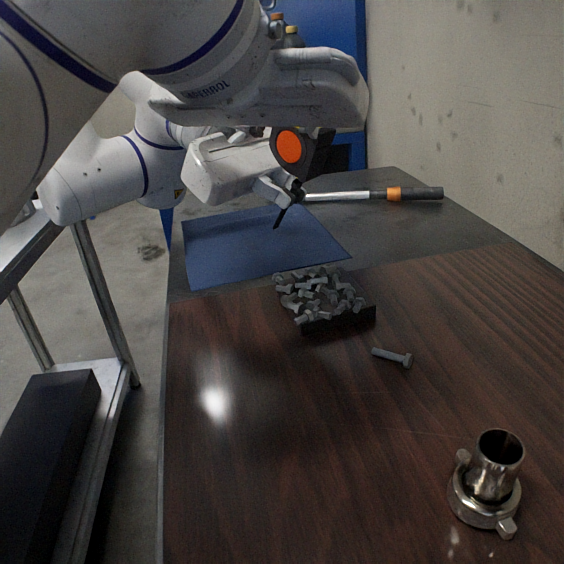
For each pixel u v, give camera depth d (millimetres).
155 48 223
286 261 615
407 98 894
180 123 410
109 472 1221
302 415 363
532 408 340
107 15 182
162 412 379
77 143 531
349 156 1208
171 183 654
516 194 614
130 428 1375
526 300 478
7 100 136
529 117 550
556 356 391
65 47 184
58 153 231
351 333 457
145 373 1617
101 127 3326
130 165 576
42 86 178
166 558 258
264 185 499
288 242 670
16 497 878
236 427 357
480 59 623
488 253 586
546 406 339
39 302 2171
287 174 530
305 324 451
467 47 647
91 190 542
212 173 453
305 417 361
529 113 548
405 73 876
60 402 1153
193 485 309
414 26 792
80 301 2143
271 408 373
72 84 198
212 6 216
